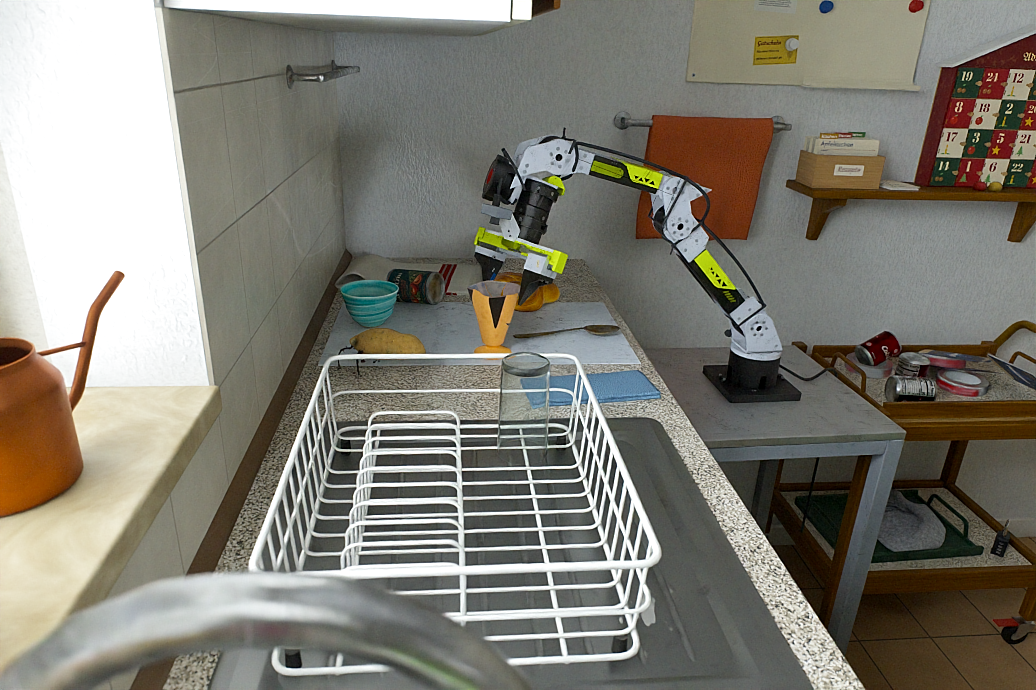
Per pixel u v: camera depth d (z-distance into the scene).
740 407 1.330
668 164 1.685
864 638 1.894
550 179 1.179
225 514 0.776
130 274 0.707
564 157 1.148
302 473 0.876
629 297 1.893
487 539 0.780
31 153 0.657
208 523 0.739
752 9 1.637
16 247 0.687
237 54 0.850
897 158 1.816
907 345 1.936
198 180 0.714
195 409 0.707
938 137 1.731
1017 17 1.710
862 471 1.621
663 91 1.699
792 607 0.694
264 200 0.974
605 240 1.827
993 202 1.886
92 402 0.713
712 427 1.254
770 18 1.648
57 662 0.215
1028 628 1.865
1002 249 1.940
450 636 0.232
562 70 1.660
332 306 1.442
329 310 1.420
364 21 0.821
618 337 1.330
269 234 1.000
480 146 1.709
